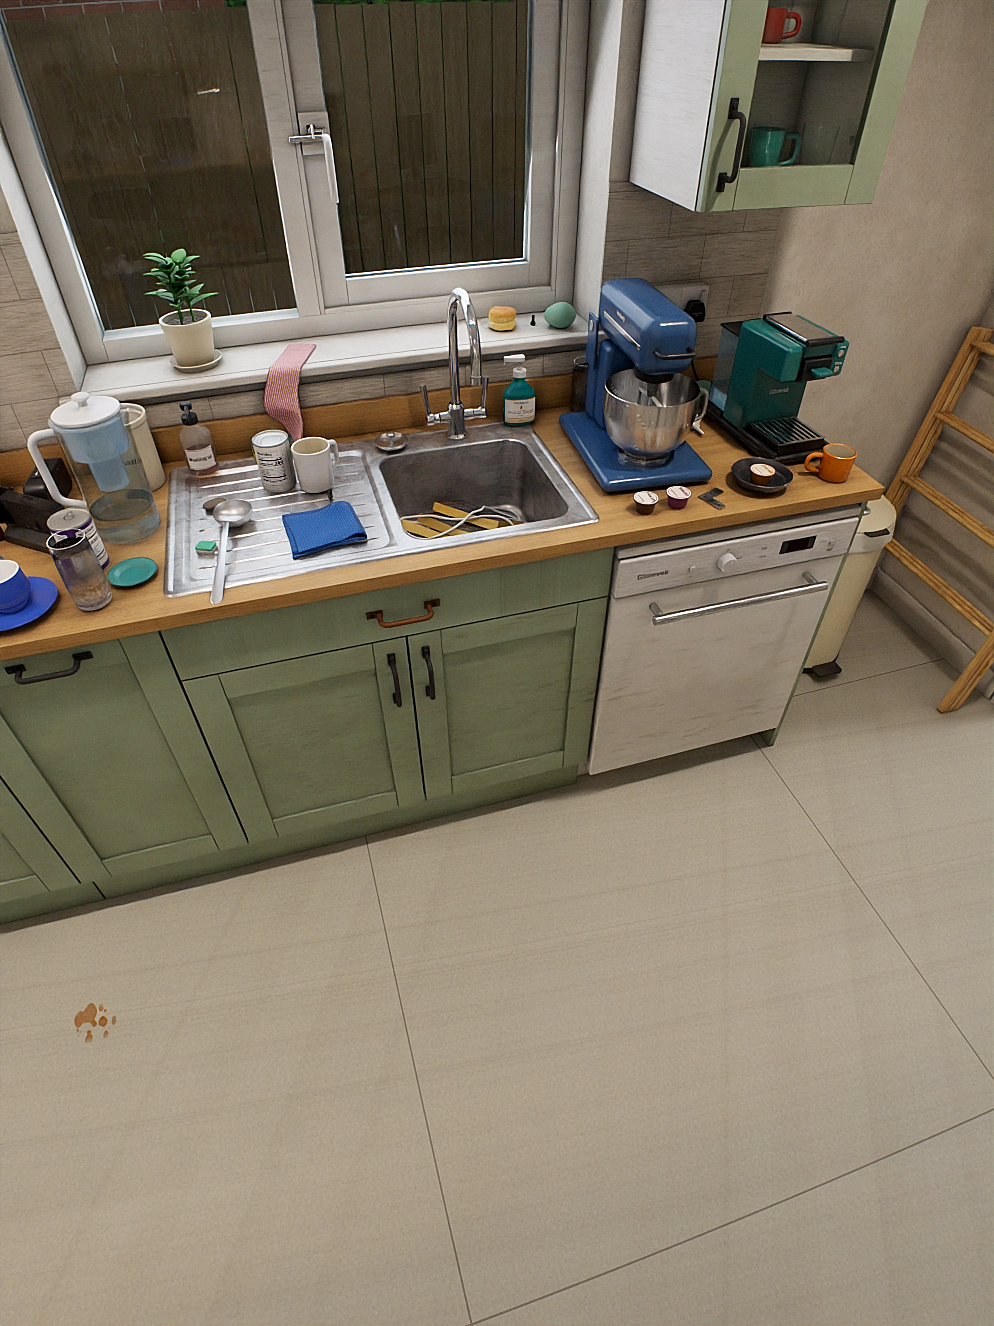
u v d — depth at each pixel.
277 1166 1.450
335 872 1.936
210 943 1.792
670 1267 1.328
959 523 2.358
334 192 1.538
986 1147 1.458
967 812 2.060
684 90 1.324
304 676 1.509
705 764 2.193
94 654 1.326
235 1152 1.467
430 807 2.013
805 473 1.651
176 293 1.542
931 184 1.795
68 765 1.490
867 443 2.317
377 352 1.702
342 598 1.407
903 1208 1.387
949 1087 1.544
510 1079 1.570
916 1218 1.374
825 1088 1.549
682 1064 1.589
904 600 2.646
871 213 1.804
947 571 2.446
